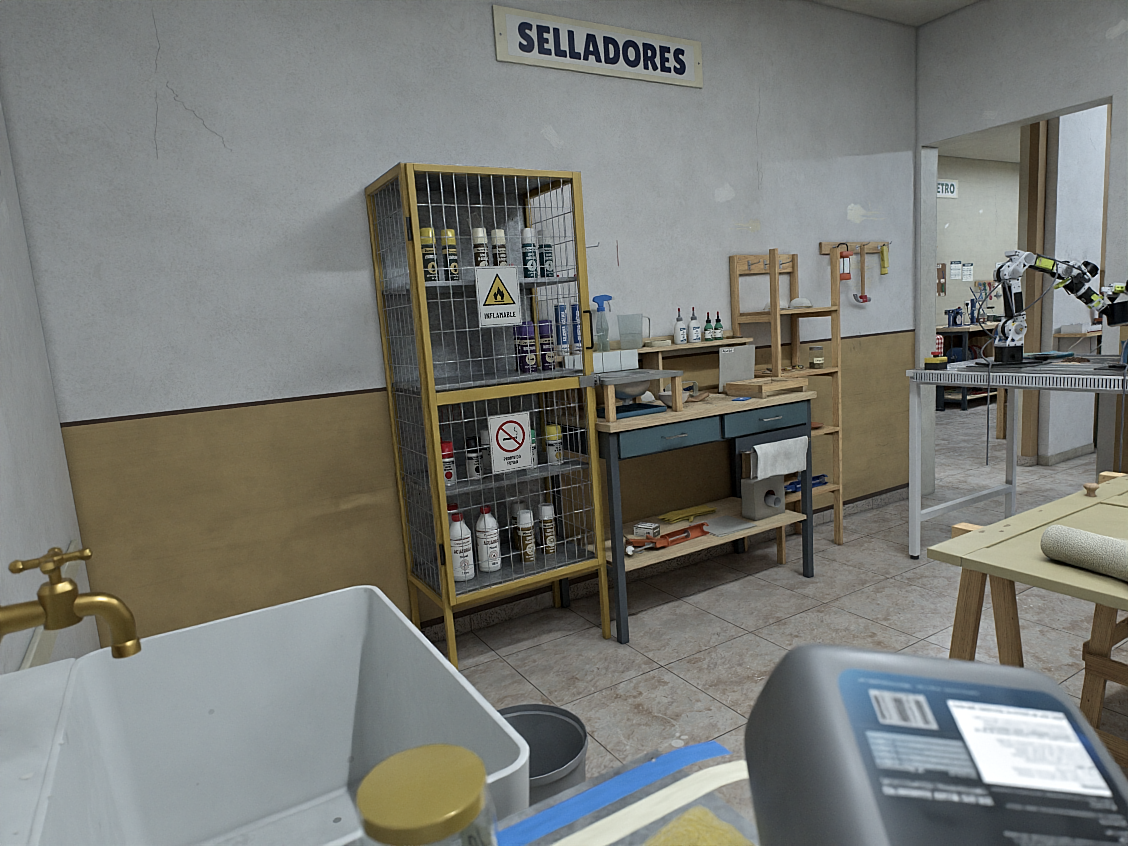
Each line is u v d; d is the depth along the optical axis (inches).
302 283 96.22
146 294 87.05
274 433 96.18
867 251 154.69
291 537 98.62
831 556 136.46
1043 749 13.85
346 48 96.26
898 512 161.27
